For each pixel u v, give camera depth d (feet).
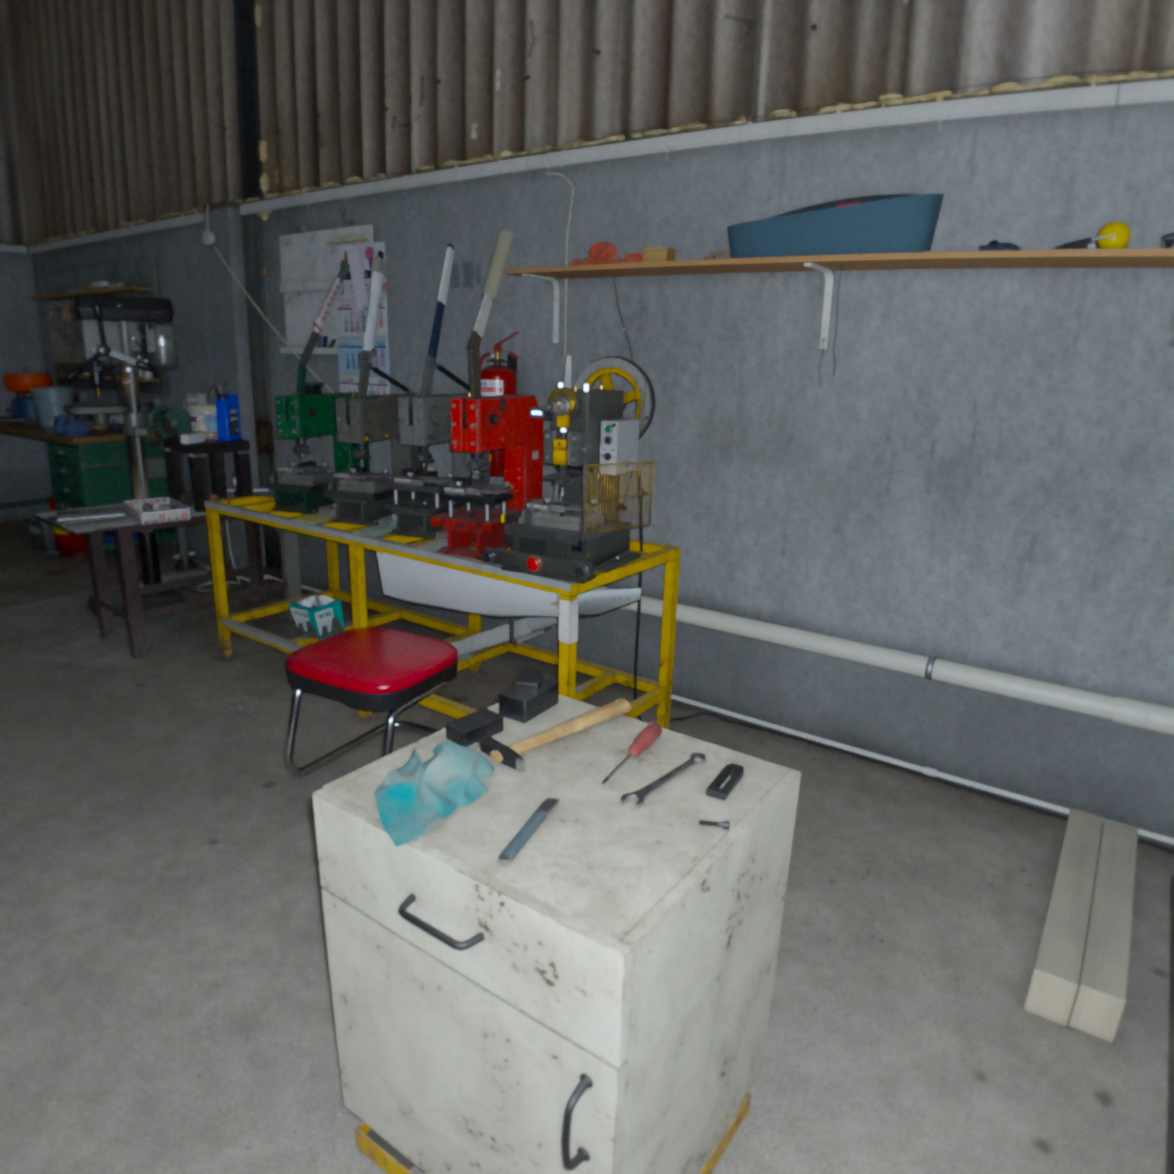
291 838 7.716
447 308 12.135
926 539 8.784
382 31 12.066
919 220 7.580
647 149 9.565
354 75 12.588
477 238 11.518
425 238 12.097
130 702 10.527
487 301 8.520
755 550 10.022
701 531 10.410
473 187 11.365
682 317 9.921
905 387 8.572
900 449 8.743
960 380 8.236
